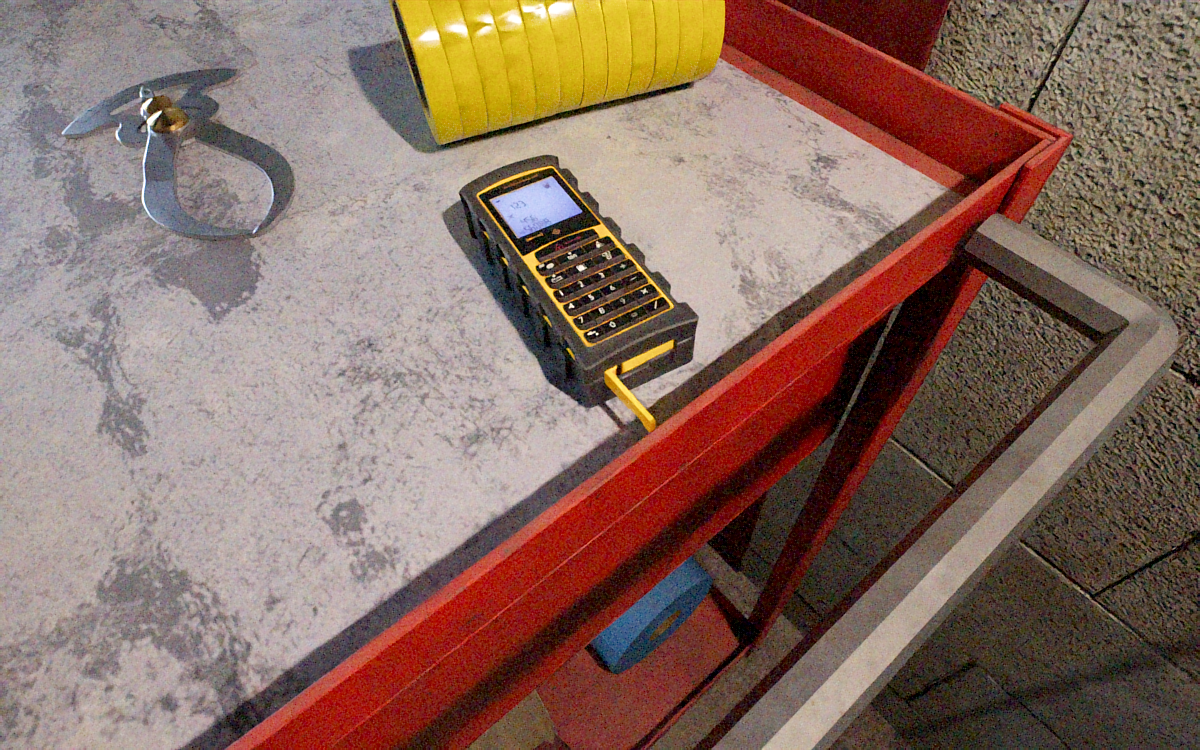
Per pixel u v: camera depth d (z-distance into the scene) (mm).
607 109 339
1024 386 475
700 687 896
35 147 327
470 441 230
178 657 191
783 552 702
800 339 219
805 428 434
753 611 878
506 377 245
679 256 279
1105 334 241
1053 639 601
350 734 182
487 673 324
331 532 212
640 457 192
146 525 214
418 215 296
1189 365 380
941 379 532
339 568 205
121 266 280
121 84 358
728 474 382
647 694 892
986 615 659
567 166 314
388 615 197
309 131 332
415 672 184
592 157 317
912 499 648
